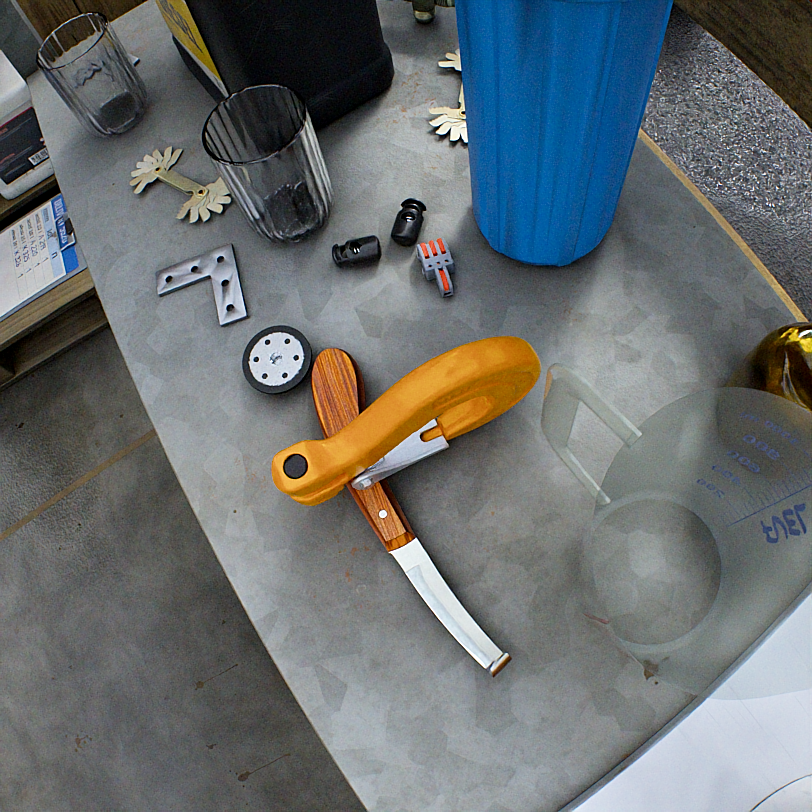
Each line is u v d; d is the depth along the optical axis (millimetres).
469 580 390
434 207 465
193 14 369
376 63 472
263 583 400
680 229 444
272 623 392
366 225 466
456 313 440
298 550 404
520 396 390
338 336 443
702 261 435
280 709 1082
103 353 1315
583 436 408
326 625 389
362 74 471
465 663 376
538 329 431
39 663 1135
